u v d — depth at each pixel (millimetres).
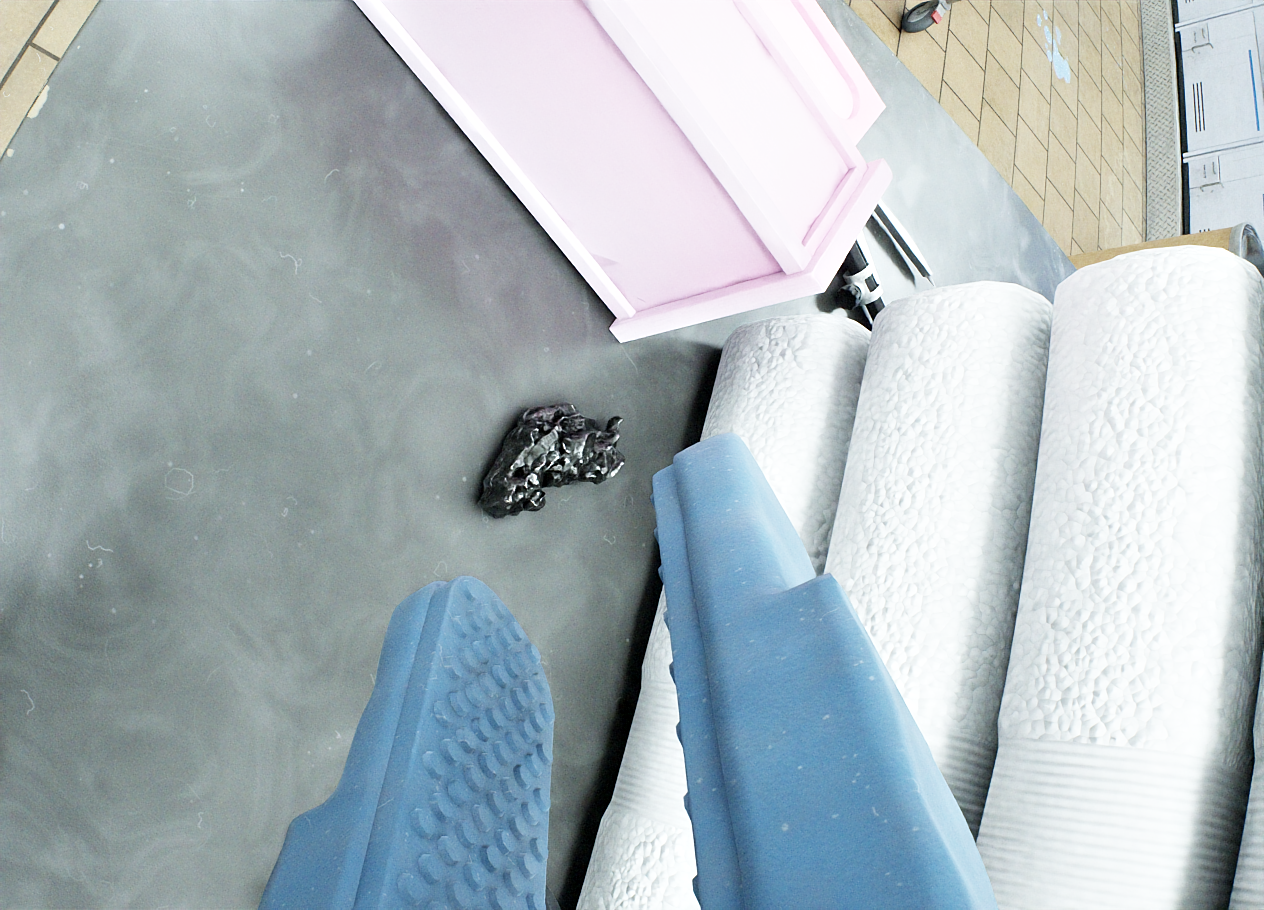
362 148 250
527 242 282
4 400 188
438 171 264
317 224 240
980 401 235
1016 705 194
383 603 245
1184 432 187
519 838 103
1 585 184
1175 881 157
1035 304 243
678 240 261
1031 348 239
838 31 392
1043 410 230
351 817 87
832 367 283
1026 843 177
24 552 189
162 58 214
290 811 223
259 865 216
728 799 65
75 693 193
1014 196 480
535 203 276
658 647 280
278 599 227
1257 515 182
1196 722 165
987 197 460
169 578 210
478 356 269
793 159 248
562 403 277
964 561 222
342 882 79
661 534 105
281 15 235
